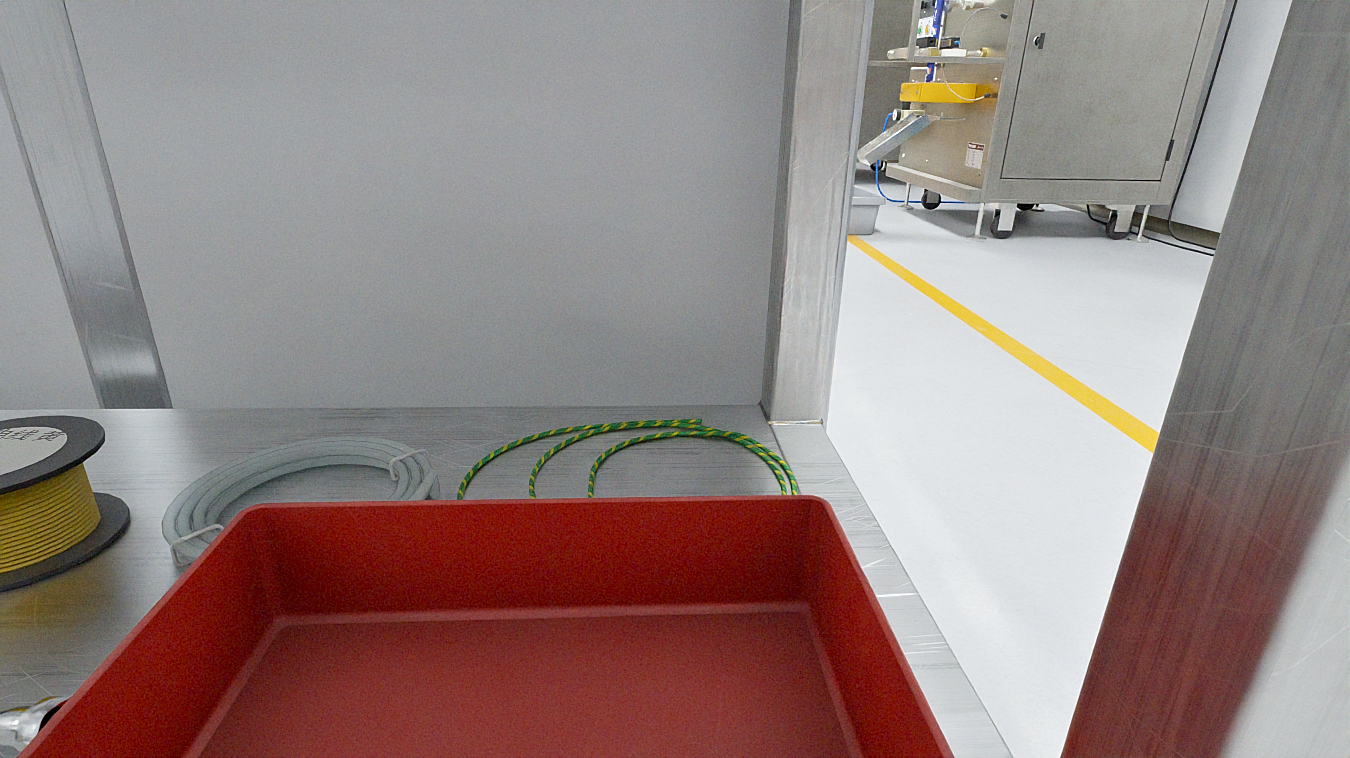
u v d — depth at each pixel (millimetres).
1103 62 2036
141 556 357
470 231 519
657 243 531
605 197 516
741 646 304
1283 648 113
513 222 519
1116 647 150
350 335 543
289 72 473
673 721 267
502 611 318
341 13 462
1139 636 143
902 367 1196
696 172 513
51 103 470
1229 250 121
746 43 484
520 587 315
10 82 464
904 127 2339
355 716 266
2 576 336
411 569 308
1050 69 2034
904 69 3347
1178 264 1987
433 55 474
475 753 253
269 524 296
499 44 474
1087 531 756
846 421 995
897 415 1017
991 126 2093
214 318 531
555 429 491
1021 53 2014
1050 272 1864
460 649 299
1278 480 112
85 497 367
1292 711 117
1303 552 108
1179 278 1832
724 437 492
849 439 944
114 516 384
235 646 280
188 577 250
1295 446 110
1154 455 139
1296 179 109
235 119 481
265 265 519
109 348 534
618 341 558
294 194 502
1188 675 131
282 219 508
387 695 276
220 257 515
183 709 247
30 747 185
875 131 3444
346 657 293
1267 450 114
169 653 240
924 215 2691
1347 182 101
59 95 469
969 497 814
